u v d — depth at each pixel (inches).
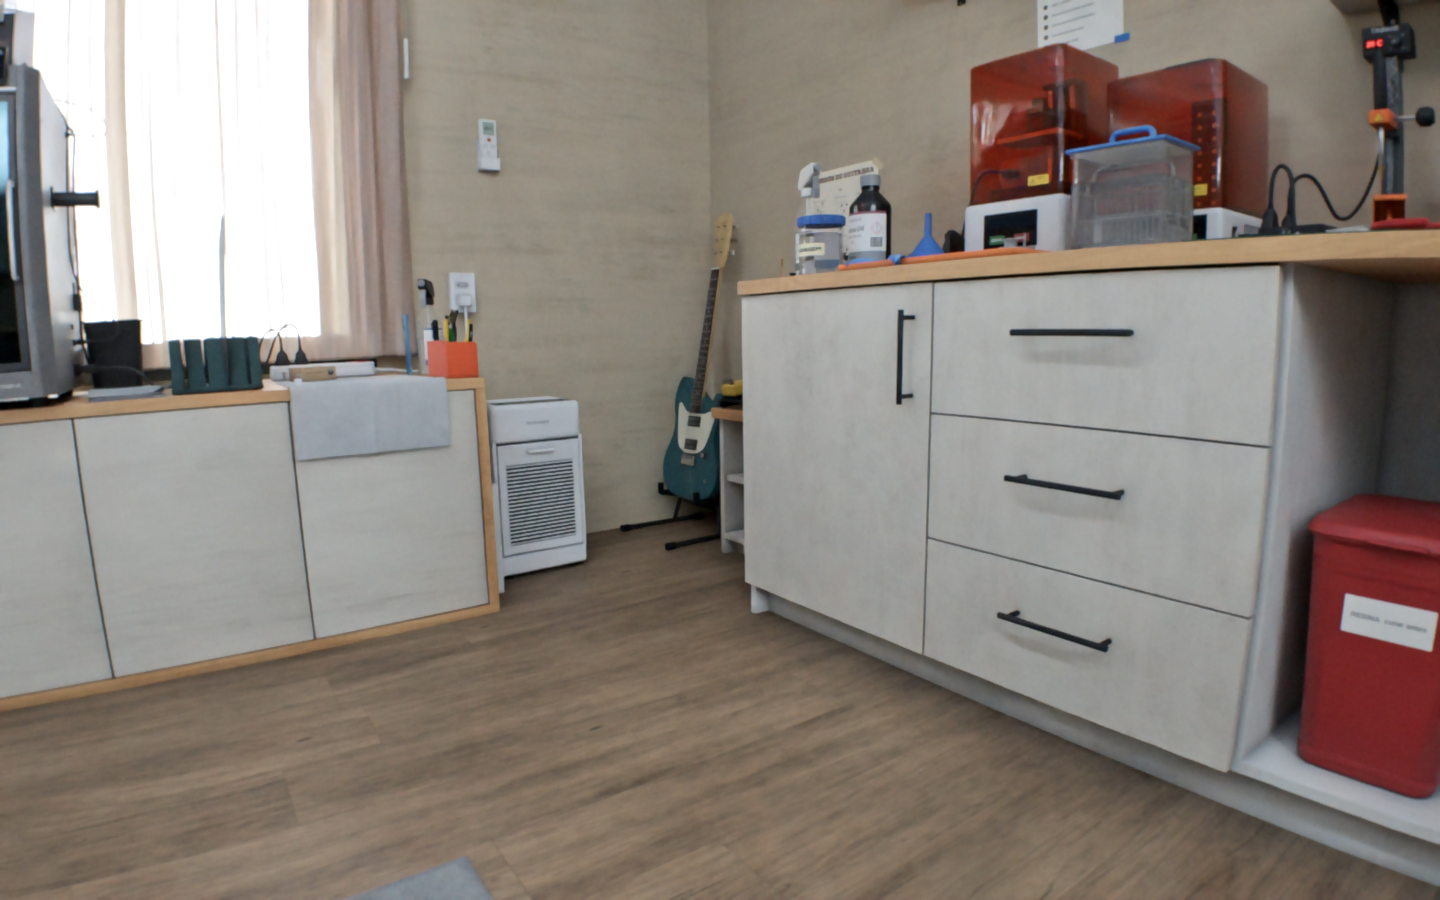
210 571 62.00
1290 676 42.93
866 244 65.25
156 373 75.36
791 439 66.76
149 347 71.67
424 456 71.16
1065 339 45.35
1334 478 43.16
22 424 53.05
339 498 67.35
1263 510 37.45
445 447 72.17
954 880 37.63
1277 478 37.17
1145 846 39.06
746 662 64.25
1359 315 43.03
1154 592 42.42
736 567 90.01
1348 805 35.08
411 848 40.76
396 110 81.78
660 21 103.15
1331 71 49.07
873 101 84.62
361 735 52.90
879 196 65.17
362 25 78.66
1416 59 44.28
